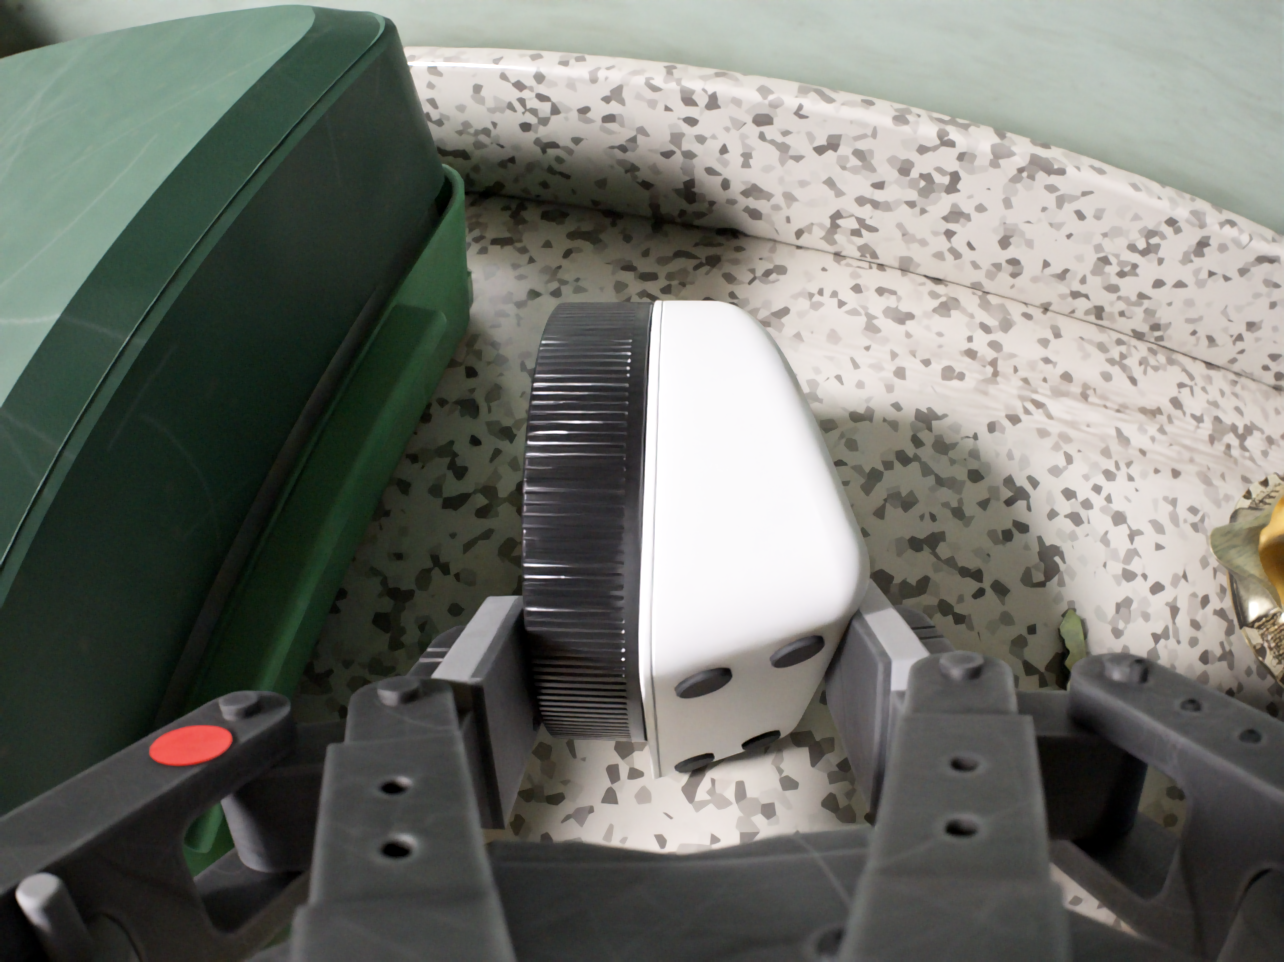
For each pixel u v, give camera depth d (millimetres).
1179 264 189
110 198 109
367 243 158
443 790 58
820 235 232
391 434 191
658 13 197
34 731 91
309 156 131
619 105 211
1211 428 204
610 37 209
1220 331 201
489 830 162
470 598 189
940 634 109
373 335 165
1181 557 184
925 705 78
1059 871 149
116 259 103
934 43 179
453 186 189
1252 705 162
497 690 102
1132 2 144
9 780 85
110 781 64
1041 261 210
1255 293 183
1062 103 179
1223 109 156
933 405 210
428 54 215
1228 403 208
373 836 51
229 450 131
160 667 121
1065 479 198
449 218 183
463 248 199
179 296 109
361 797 57
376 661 182
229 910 72
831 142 201
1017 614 180
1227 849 53
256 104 122
